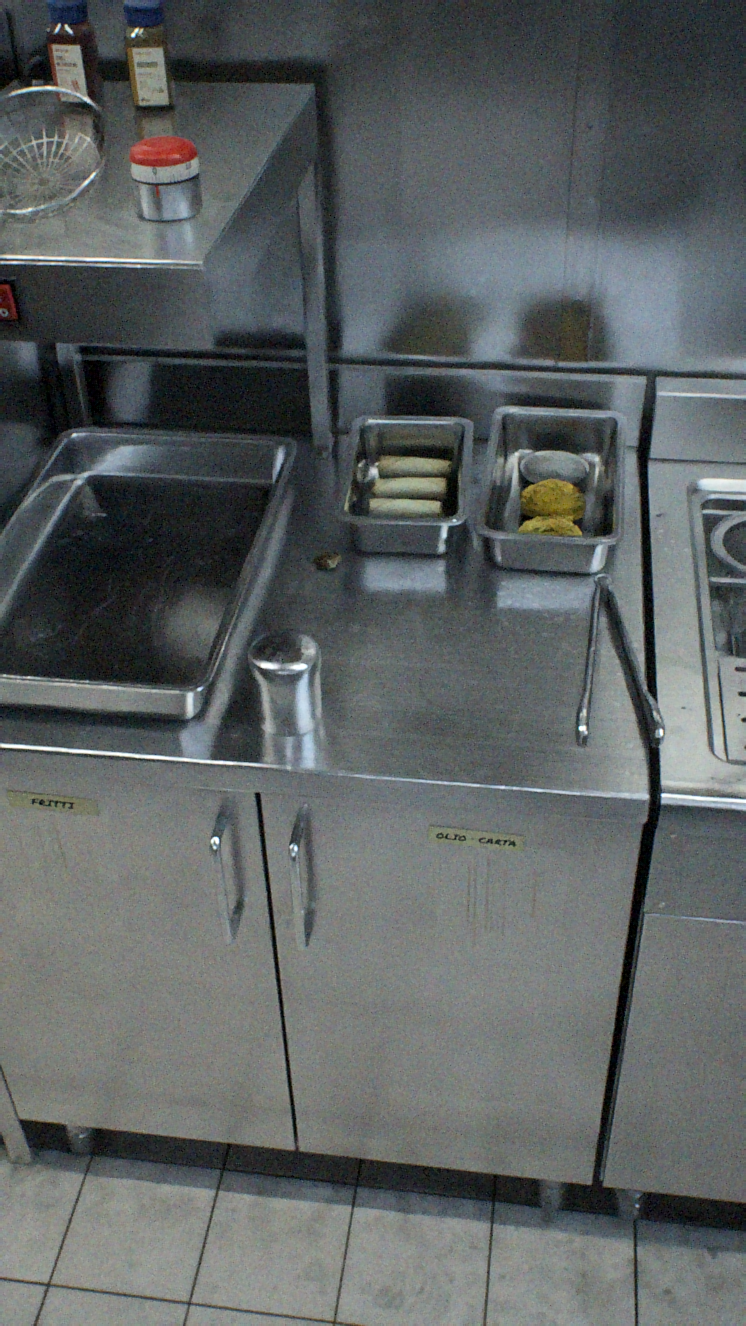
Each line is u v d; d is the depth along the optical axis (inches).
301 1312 69.94
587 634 58.65
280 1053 65.35
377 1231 73.34
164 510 67.74
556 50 60.82
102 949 62.14
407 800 52.41
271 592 61.83
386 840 54.80
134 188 47.16
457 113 63.17
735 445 69.33
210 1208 74.66
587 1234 72.88
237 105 58.49
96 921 60.89
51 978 64.15
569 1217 73.68
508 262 67.35
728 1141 64.63
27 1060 68.96
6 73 63.31
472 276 68.08
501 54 61.26
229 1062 66.46
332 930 58.90
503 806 51.87
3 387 65.39
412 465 68.61
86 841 57.51
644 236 65.56
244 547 64.84
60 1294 71.04
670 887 54.05
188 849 56.89
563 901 55.59
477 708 54.88
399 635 58.96
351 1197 74.95
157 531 66.19
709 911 54.60
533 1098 64.70
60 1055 68.23
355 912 57.92
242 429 74.38
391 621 59.79
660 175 63.63
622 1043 62.40
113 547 65.15
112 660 58.03
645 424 71.89
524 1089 64.34
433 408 71.87
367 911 57.77
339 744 53.35
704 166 63.08
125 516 67.39
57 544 65.50
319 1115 68.30
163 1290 71.05
